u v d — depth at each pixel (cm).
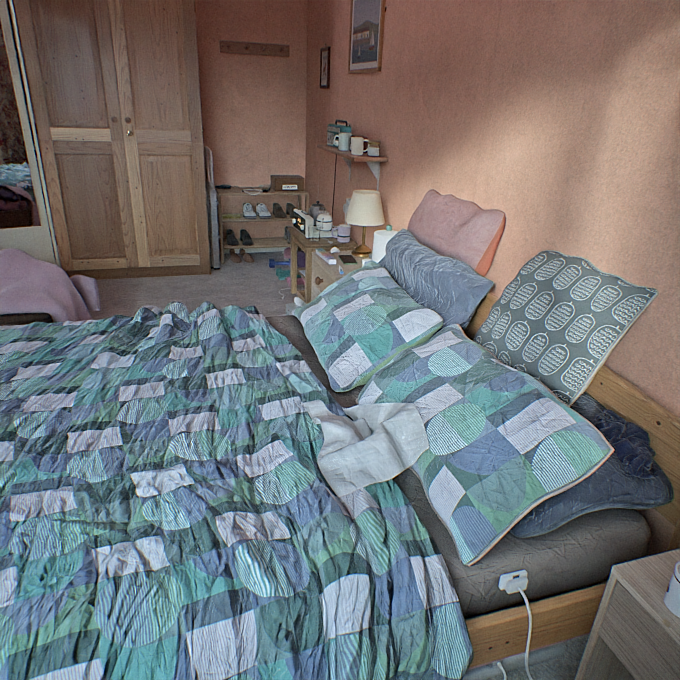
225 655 93.3
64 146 340.3
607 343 136.2
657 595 92.8
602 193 146.6
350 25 314.8
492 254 191.2
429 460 124.7
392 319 178.7
